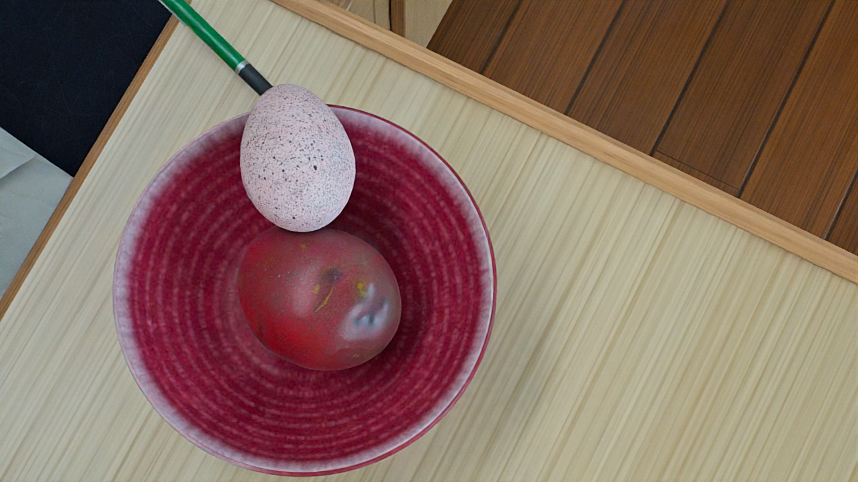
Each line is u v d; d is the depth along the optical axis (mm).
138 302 845
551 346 891
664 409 881
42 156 1234
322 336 816
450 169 852
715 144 1701
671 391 884
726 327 893
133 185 918
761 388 884
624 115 1711
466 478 872
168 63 937
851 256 895
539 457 875
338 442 832
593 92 1718
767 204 1683
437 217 865
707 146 1701
